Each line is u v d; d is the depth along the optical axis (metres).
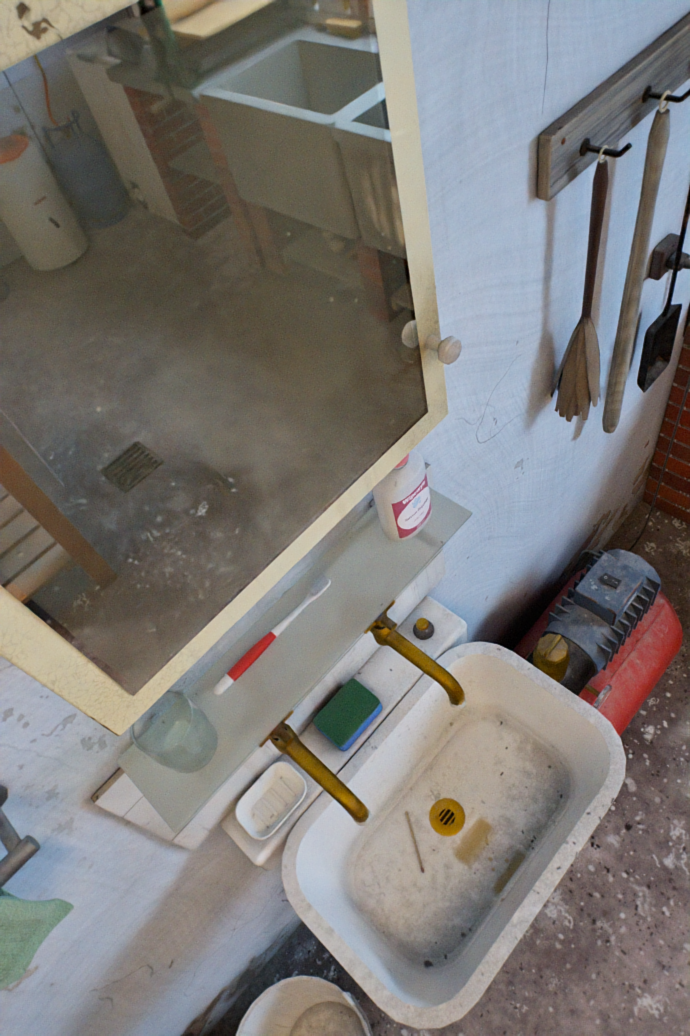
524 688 1.085
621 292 1.204
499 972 1.508
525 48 0.697
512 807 1.082
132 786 0.795
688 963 1.458
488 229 0.805
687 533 2.077
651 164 0.931
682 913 1.513
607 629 1.420
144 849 0.909
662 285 1.349
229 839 1.093
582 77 0.796
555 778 1.096
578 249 0.999
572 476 1.507
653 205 0.980
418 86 0.613
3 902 0.594
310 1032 1.491
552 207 0.887
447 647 1.120
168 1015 1.281
